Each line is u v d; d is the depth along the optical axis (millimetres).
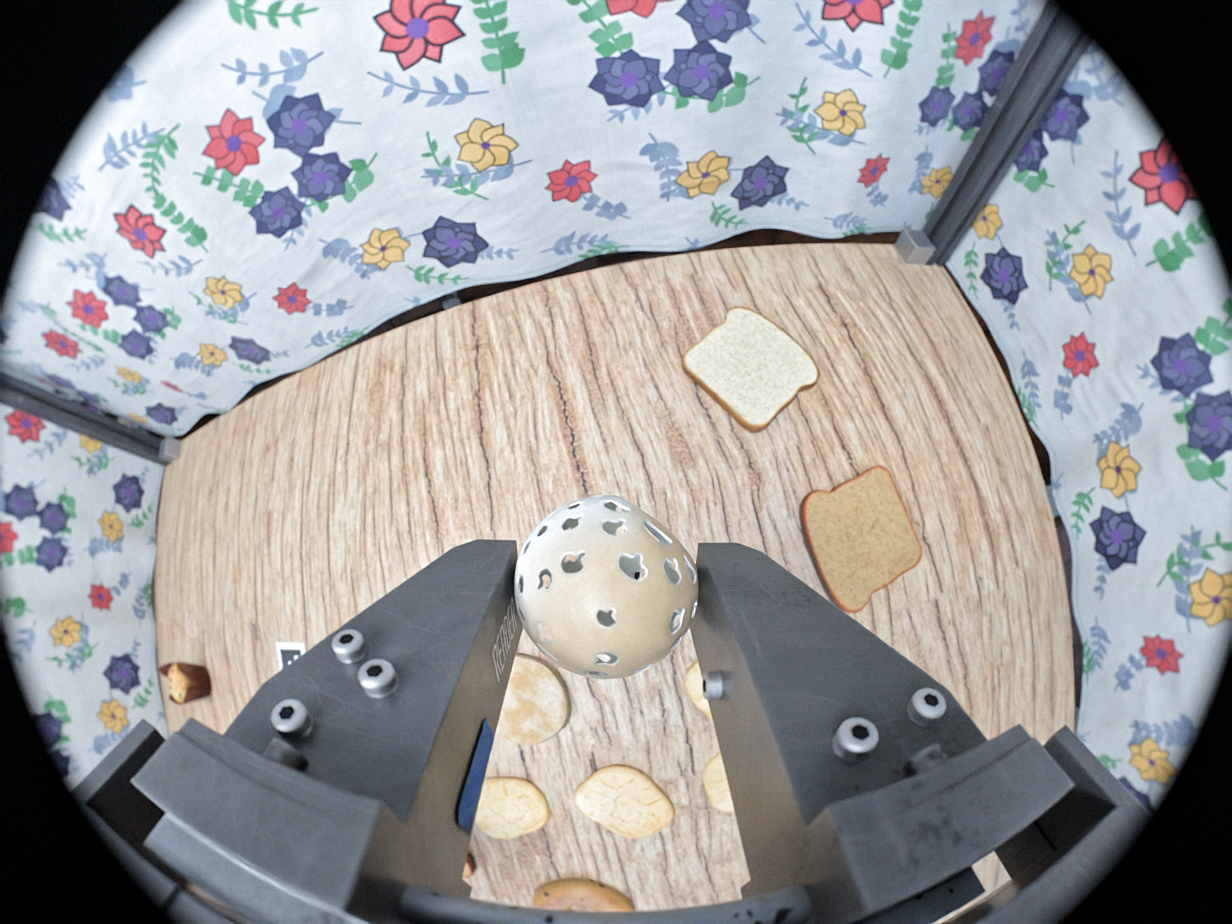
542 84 210
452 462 366
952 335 356
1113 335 165
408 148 237
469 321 415
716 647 74
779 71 210
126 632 280
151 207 133
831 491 311
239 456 411
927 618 278
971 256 336
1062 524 761
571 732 286
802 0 139
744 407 340
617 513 80
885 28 138
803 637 61
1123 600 168
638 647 68
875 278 386
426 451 373
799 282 390
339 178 235
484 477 359
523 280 599
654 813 251
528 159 277
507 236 359
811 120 261
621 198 347
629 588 67
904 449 326
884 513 300
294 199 228
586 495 344
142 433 370
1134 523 167
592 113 247
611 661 95
